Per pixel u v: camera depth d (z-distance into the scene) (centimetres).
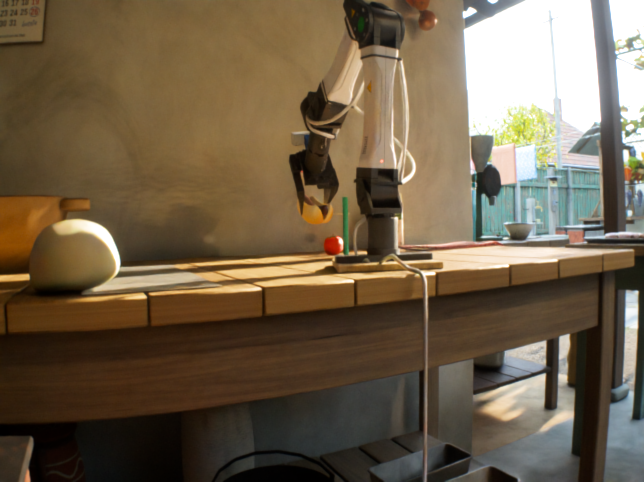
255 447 175.0
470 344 101.5
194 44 166.6
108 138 154.9
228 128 171.7
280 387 84.3
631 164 560.3
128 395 73.8
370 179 103.8
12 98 141.1
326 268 107.7
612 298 121.4
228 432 132.8
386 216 103.8
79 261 69.7
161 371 76.0
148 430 159.4
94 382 71.6
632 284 187.2
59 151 148.1
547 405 272.6
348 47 112.3
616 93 268.3
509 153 736.7
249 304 76.4
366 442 193.9
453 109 212.4
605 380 120.5
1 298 65.5
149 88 160.4
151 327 75.5
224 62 171.1
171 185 163.6
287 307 79.0
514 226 272.3
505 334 105.8
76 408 70.3
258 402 175.7
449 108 211.5
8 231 106.0
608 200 271.9
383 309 92.7
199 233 167.5
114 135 155.7
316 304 81.1
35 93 144.5
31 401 67.3
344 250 137.9
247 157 174.6
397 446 181.6
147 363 75.1
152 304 70.4
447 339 98.9
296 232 182.1
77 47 150.1
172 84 163.6
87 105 151.8
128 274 102.4
